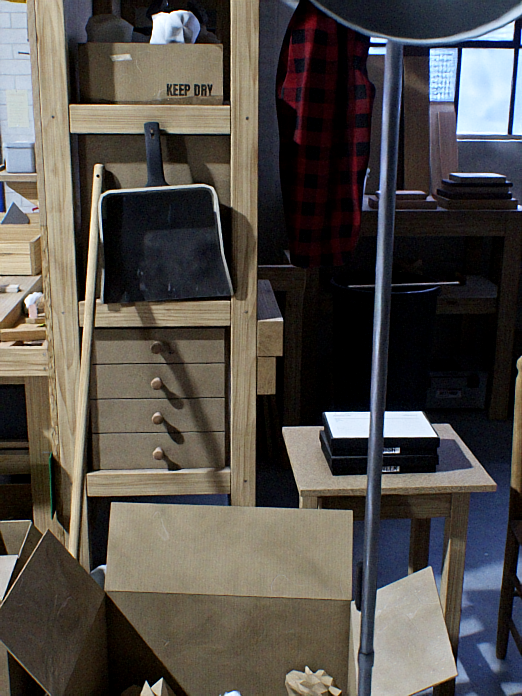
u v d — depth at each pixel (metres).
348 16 0.792
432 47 4.759
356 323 3.814
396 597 1.850
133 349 2.433
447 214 4.186
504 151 4.868
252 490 2.540
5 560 2.228
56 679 1.636
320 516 1.974
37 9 2.163
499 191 4.234
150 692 1.843
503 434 4.321
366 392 3.878
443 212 4.180
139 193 2.306
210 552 1.965
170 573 1.958
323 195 2.470
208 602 1.950
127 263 2.346
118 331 2.417
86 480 2.504
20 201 4.784
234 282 2.374
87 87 2.285
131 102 2.302
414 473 2.145
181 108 2.247
